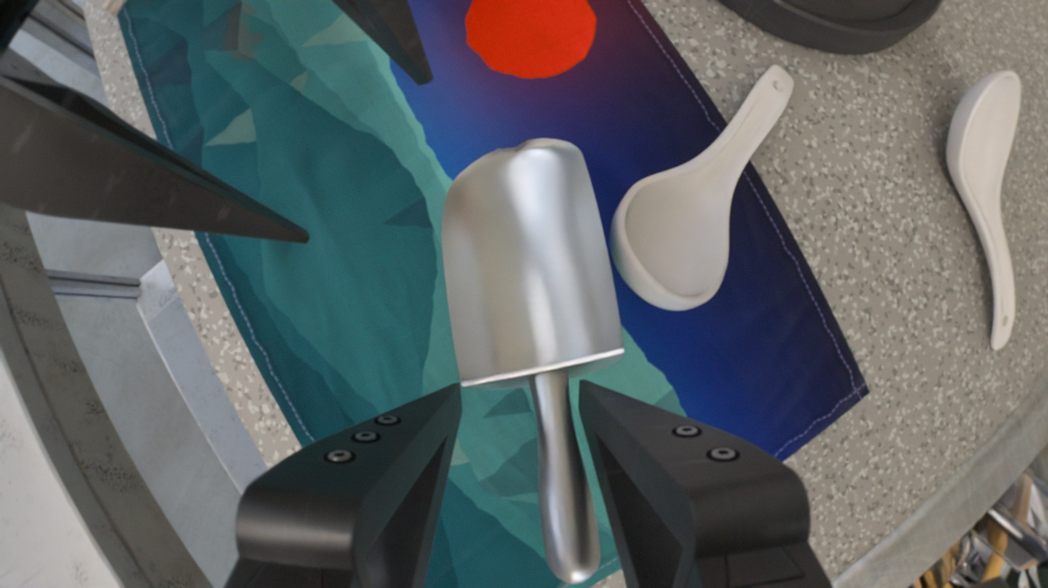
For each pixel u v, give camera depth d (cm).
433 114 19.9
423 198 19.8
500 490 19.3
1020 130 21.6
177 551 20.3
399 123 19.9
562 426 12.9
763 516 6.6
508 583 19.1
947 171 21.1
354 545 6.5
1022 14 22.1
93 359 105.2
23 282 19.4
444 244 15.2
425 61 11.0
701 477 7.3
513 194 17.2
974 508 20.1
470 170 17.4
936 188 21.0
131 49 19.5
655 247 18.3
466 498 19.2
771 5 19.0
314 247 19.5
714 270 17.6
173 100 19.5
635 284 15.3
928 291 20.7
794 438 19.9
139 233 107.5
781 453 19.9
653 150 20.3
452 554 19.1
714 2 20.9
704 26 20.8
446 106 20.0
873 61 21.2
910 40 21.4
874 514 20.0
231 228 9.7
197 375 82.5
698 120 20.4
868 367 20.3
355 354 19.3
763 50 20.9
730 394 19.9
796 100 20.8
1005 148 19.1
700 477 7.4
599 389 13.0
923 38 21.5
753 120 19.3
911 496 20.2
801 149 20.7
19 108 5.9
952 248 20.9
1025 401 20.6
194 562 20.9
